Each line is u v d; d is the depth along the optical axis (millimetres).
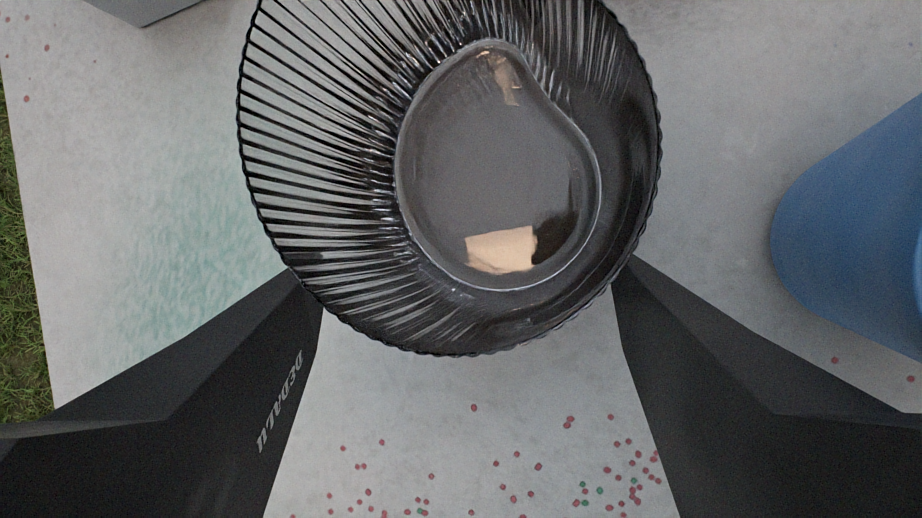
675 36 179
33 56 218
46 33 217
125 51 211
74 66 215
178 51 207
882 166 104
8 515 50
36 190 218
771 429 73
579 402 185
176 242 208
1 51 220
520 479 188
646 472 181
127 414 74
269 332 99
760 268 175
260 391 97
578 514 185
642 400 113
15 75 219
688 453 96
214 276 206
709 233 178
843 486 62
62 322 217
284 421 107
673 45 179
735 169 176
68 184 216
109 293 213
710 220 177
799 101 173
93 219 214
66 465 57
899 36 168
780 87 174
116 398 77
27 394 1107
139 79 210
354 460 198
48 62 216
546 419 187
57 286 217
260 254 203
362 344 197
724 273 177
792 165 173
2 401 1110
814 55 172
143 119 210
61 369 217
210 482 84
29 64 218
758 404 76
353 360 197
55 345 217
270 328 99
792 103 173
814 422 65
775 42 174
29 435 54
